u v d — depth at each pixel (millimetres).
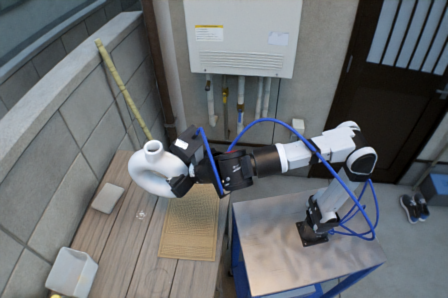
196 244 816
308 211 728
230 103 1590
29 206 646
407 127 1481
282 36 991
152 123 1562
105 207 902
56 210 766
